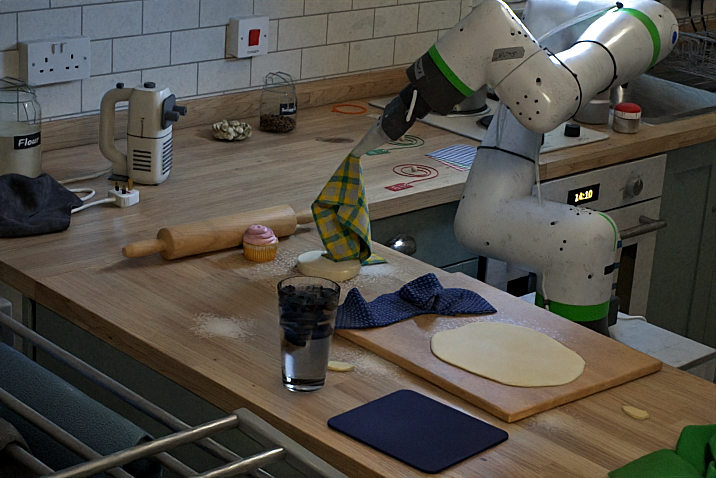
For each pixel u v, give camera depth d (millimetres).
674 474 2002
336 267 2622
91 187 3004
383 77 3814
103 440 1986
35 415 2015
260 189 3059
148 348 2324
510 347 2344
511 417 2140
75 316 2462
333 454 2046
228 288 2552
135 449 1843
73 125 3235
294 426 2097
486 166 2879
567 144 3482
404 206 3092
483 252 2886
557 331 2426
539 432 2124
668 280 3878
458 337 2367
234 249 2729
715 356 2893
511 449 2071
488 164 2878
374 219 3044
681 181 3791
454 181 3191
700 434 2051
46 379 2101
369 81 3785
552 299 2813
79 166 3126
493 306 2508
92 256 2652
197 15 3392
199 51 3424
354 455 2026
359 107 3703
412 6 3835
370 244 2650
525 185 2882
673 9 4576
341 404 2168
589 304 2802
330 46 3686
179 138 3360
